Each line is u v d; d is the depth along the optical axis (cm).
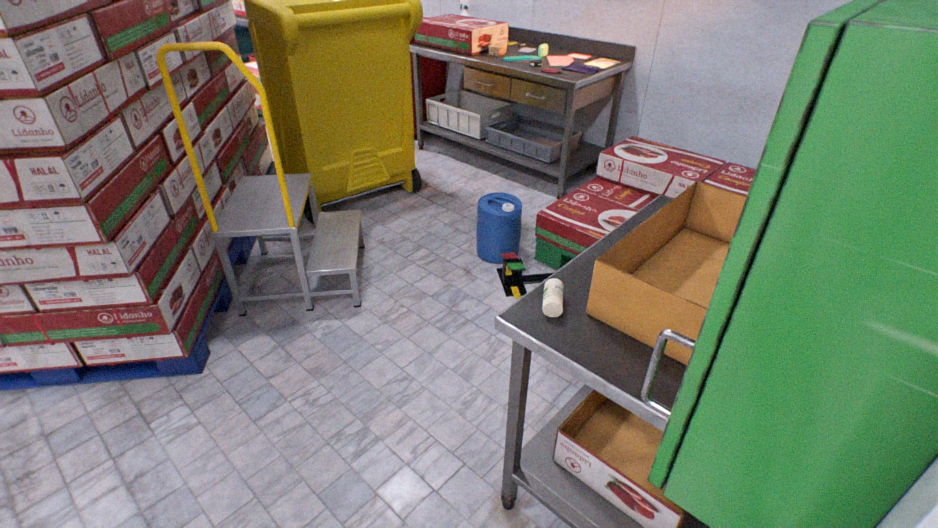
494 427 201.5
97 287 184.4
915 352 33.3
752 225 37.3
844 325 35.6
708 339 43.9
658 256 148.9
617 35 344.8
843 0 257.4
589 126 388.8
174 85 226.2
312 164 309.0
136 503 176.3
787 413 41.4
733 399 44.4
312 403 211.9
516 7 390.1
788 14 275.3
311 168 309.9
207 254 241.0
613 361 114.8
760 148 312.3
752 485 46.8
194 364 222.5
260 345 240.5
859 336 35.2
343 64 292.4
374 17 277.4
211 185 258.2
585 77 311.2
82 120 157.4
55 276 174.6
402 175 355.3
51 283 181.3
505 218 277.2
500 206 285.4
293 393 216.4
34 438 198.4
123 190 177.8
